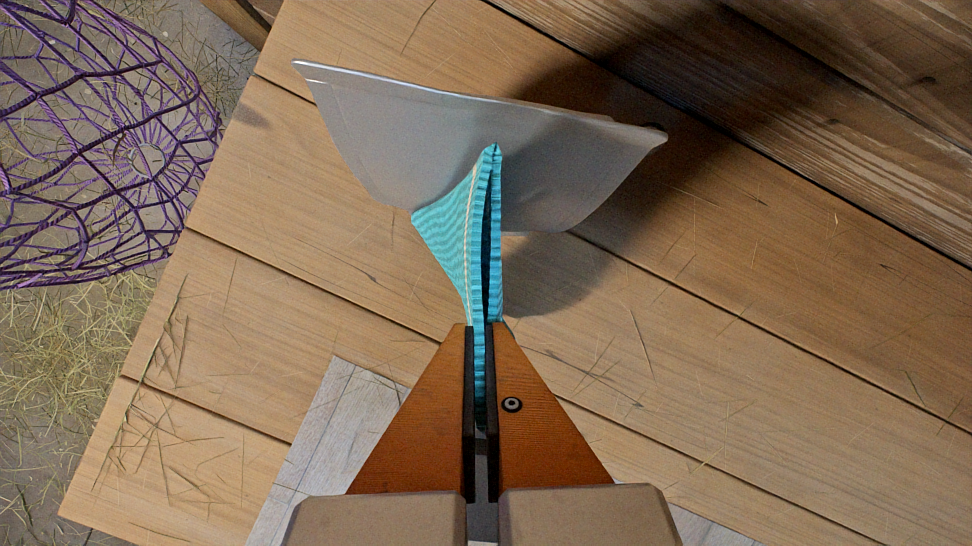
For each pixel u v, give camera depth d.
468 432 0.079
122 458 0.395
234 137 0.376
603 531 0.057
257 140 0.377
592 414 0.424
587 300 0.412
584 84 0.392
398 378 0.407
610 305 0.414
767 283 0.423
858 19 0.229
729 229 0.415
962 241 0.399
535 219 0.220
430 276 0.399
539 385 0.087
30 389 1.206
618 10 0.313
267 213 0.384
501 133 0.147
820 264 0.425
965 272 0.437
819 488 0.448
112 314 1.205
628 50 0.356
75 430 1.229
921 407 0.451
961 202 0.341
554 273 0.407
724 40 0.291
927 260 0.433
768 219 0.417
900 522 0.459
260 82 0.373
